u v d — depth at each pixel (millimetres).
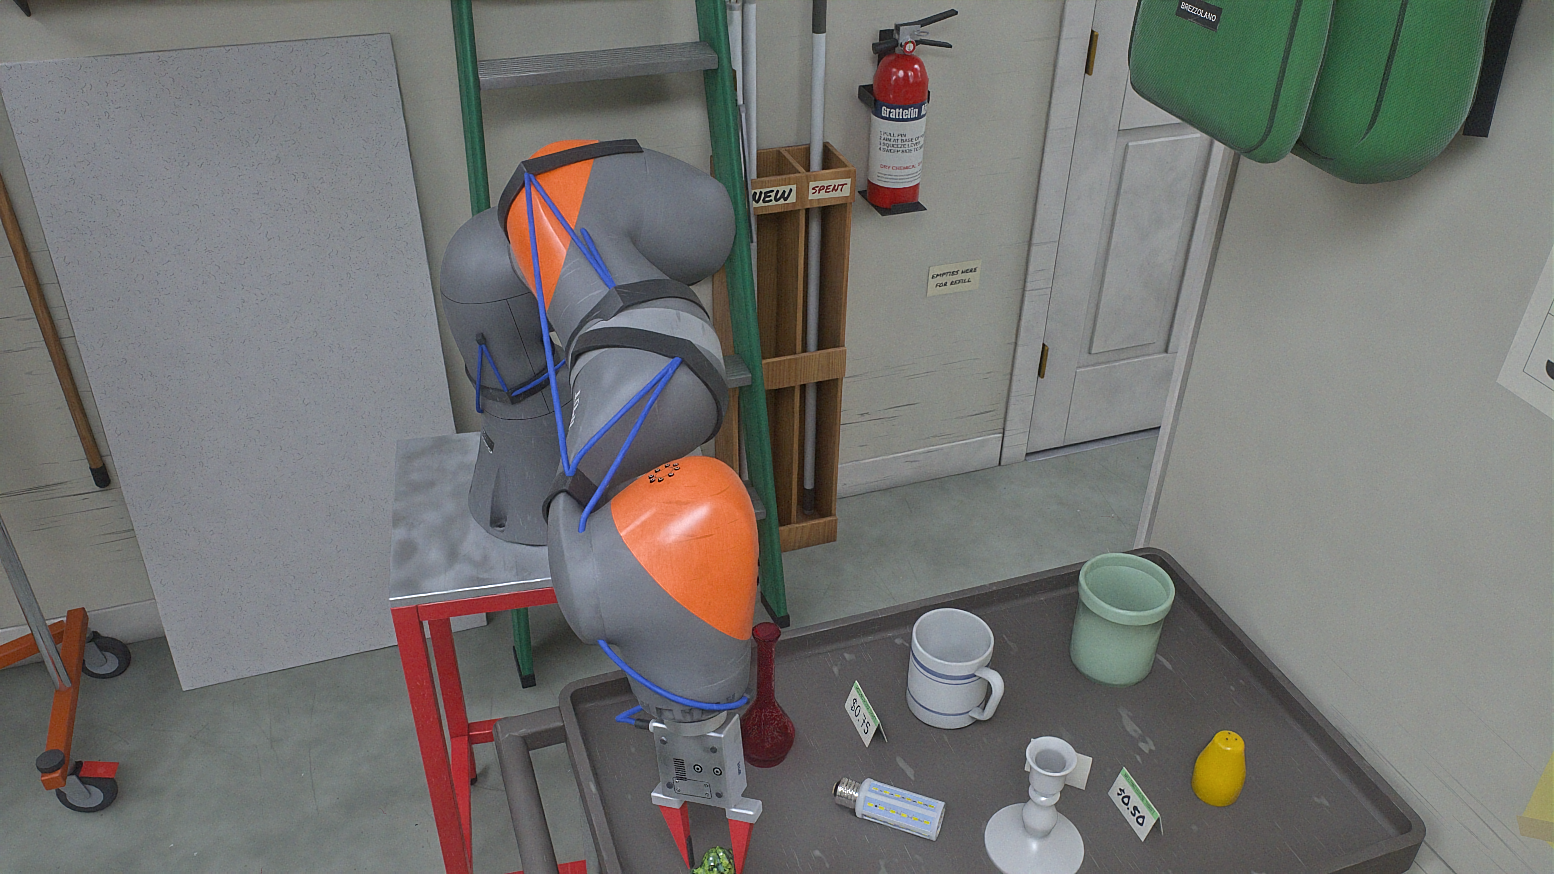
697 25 2330
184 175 2122
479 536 1730
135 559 2530
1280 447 1304
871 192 2559
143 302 2183
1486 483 1065
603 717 1295
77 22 1988
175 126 2087
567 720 1253
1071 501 3087
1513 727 1084
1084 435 3269
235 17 2060
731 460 2732
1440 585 1133
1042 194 2787
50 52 1997
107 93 2035
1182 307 3141
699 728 1023
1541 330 987
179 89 2067
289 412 2348
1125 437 3319
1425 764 1190
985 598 1433
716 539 933
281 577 2478
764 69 2421
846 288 2578
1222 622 1394
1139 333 3146
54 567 2479
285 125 2143
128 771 2341
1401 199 1096
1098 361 3158
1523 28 956
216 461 2340
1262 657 1346
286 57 2101
